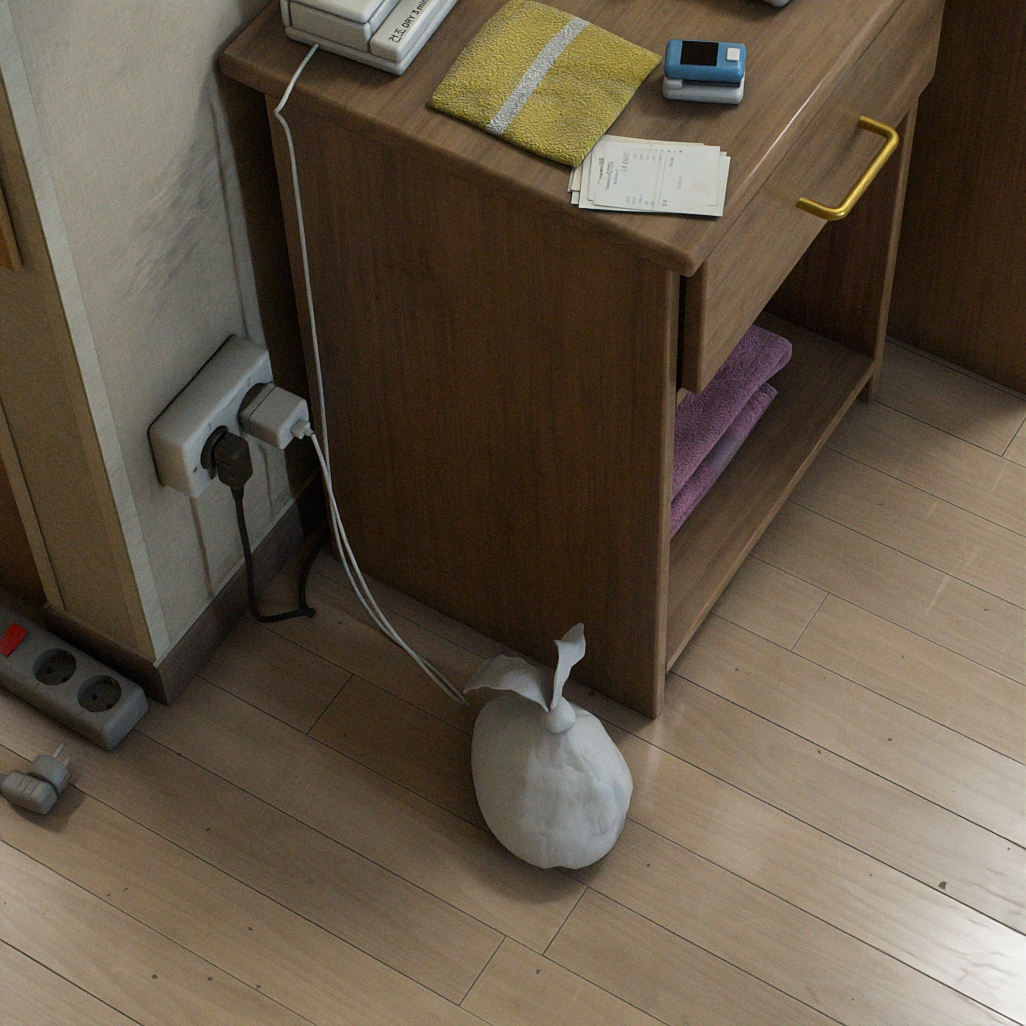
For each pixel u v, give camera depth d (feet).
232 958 6.763
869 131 6.343
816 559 7.509
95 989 6.720
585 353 6.041
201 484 6.602
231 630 7.410
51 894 6.898
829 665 7.278
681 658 7.308
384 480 7.043
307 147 6.067
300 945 6.781
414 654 7.090
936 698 7.199
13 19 5.227
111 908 6.866
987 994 6.635
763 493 7.378
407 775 7.095
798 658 7.296
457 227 5.959
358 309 6.469
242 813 7.036
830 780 7.045
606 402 6.142
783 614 7.392
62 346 6.015
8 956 6.787
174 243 6.203
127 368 6.260
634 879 6.873
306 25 5.907
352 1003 6.673
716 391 7.376
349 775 7.101
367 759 7.131
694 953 6.732
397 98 5.856
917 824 6.951
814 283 7.581
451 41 5.968
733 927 6.776
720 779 7.057
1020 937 6.733
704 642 7.340
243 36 6.000
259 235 6.574
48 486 6.662
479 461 6.680
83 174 5.710
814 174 6.081
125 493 6.514
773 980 6.677
